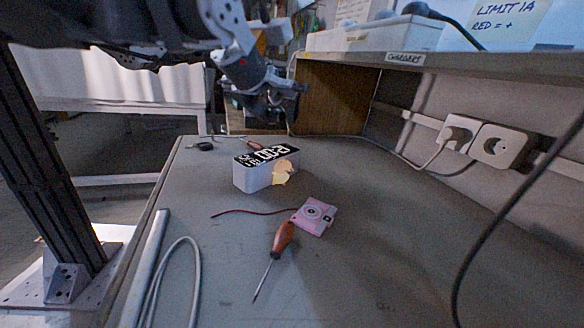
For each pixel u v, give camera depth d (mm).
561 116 387
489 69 190
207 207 397
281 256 315
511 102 452
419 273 314
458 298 285
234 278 277
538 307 285
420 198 506
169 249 297
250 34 233
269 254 303
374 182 554
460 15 531
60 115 2788
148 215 363
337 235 367
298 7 1552
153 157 2167
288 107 307
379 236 375
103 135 2528
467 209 485
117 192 1608
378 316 253
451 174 578
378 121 837
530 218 432
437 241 379
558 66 151
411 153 698
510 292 301
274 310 247
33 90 1058
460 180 557
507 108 459
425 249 359
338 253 332
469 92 527
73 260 516
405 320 252
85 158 2007
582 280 334
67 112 2819
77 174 1763
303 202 442
